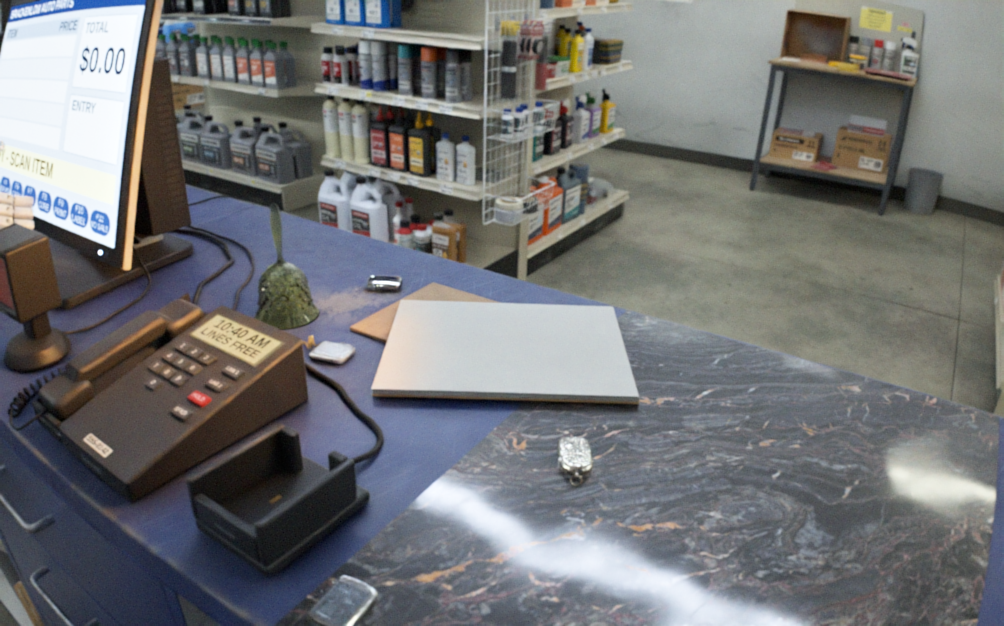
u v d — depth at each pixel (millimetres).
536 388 754
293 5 4246
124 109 791
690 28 5321
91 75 825
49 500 676
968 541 575
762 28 5055
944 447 702
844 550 574
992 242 4321
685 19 5316
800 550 574
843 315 3289
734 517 608
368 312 930
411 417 724
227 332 728
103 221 827
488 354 814
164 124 959
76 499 612
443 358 803
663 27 5423
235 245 1121
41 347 775
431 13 3134
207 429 639
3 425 683
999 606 498
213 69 4231
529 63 2982
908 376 2810
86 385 670
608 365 802
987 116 4439
